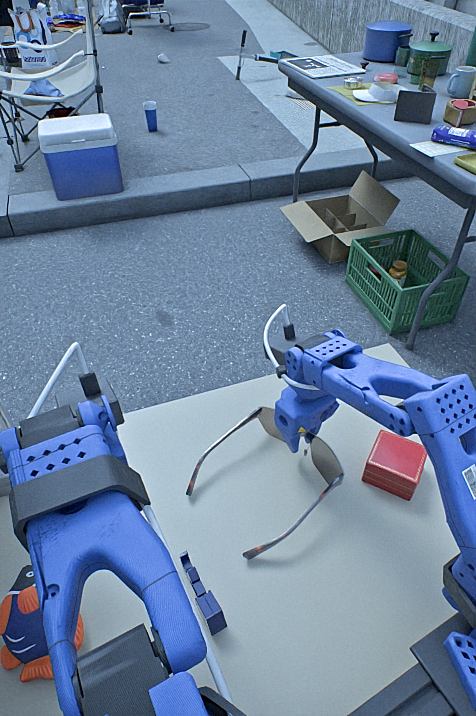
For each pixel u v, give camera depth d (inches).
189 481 22.91
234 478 23.00
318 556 20.19
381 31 80.84
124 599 19.03
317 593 19.11
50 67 119.03
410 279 85.67
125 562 8.69
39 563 8.85
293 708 16.38
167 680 7.17
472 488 13.09
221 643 17.85
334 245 87.78
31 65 181.19
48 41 177.33
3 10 180.30
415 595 19.00
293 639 17.92
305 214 92.01
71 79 116.30
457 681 15.35
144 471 23.35
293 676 17.06
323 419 21.54
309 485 22.67
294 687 16.82
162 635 7.82
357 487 22.56
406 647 17.68
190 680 7.16
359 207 94.80
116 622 18.42
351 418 25.60
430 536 20.77
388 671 17.13
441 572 19.65
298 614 18.55
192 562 20.07
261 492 22.43
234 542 20.68
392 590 19.15
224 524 21.29
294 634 18.04
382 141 63.84
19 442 10.58
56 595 8.39
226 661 17.42
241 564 19.99
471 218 58.61
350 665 17.28
